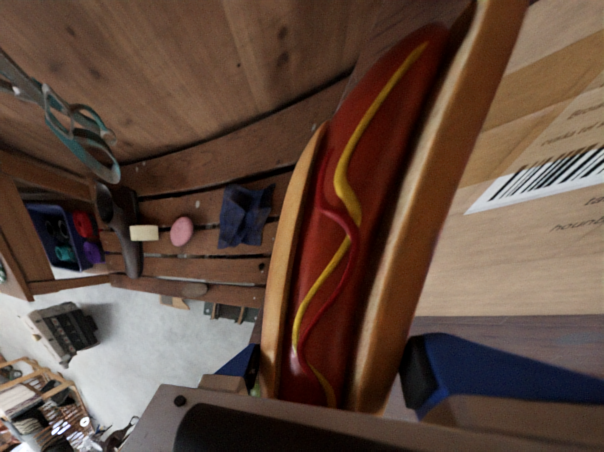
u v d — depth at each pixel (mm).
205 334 1383
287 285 93
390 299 73
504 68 70
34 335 1689
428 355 71
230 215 594
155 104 462
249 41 362
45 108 303
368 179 76
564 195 186
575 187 184
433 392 66
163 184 676
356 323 84
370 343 76
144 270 883
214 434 53
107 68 397
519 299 210
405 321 74
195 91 435
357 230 77
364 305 81
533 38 173
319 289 83
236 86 433
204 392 83
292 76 433
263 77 422
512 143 184
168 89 428
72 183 863
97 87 434
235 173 568
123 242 771
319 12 349
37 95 293
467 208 198
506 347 228
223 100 461
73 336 1934
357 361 81
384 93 75
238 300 718
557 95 176
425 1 182
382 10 188
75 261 1326
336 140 82
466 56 69
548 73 174
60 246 1368
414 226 71
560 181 185
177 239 695
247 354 104
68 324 1900
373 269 80
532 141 182
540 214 191
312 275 84
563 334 215
